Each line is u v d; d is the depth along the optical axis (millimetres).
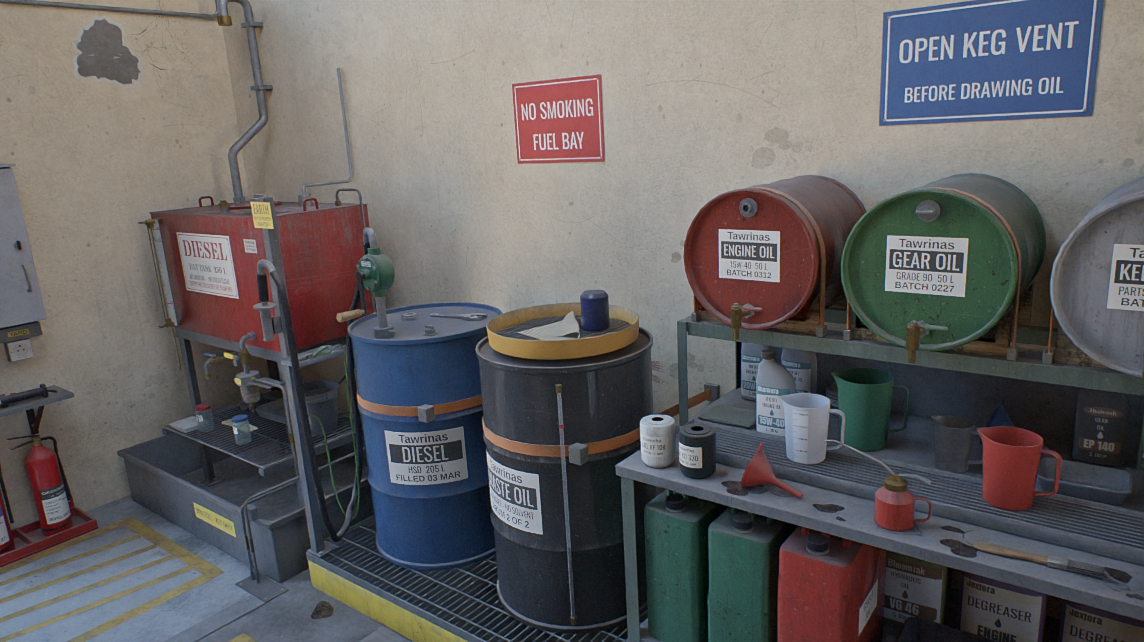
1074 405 1985
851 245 1821
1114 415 1831
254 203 2670
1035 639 1924
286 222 3090
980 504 1671
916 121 2092
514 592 2483
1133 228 1483
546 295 3068
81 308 3659
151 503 3703
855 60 2155
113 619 2879
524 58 2869
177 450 4009
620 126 2678
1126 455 1920
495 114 3019
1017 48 1913
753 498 1812
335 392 3503
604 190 2781
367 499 3349
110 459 3834
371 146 3523
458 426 2712
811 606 1800
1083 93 1852
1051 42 1868
